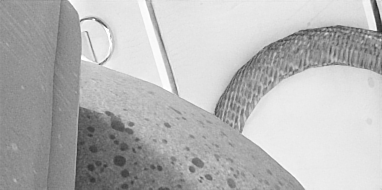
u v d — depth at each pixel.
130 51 0.403
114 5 0.400
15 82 0.051
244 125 0.388
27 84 0.052
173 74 0.399
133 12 0.397
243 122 0.377
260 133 0.386
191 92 0.395
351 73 0.362
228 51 0.382
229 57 0.383
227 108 0.372
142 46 0.399
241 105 0.369
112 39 0.398
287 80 0.374
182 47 0.391
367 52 0.340
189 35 0.388
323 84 0.368
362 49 0.340
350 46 0.342
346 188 0.376
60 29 0.062
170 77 0.404
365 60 0.342
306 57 0.351
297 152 0.381
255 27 0.374
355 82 0.362
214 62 0.387
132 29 0.399
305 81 0.371
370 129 0.364
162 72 0.400
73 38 0.064
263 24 0.372
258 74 0.361
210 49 0.386
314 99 0.371
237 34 0.379
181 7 0.386
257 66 0.362
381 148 0.365
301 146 0.379
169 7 0.389
